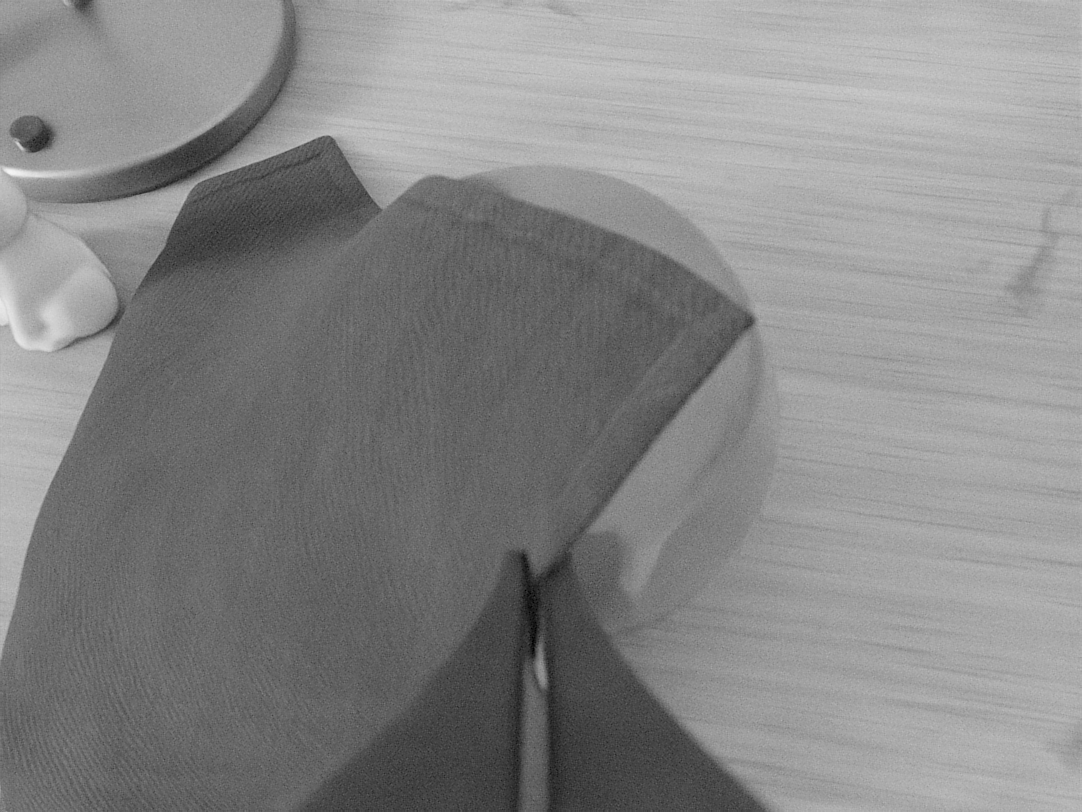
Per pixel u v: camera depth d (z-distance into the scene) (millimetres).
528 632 125
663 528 176
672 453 173
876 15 340
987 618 248
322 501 172
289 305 241
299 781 202
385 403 166
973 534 258
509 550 133
